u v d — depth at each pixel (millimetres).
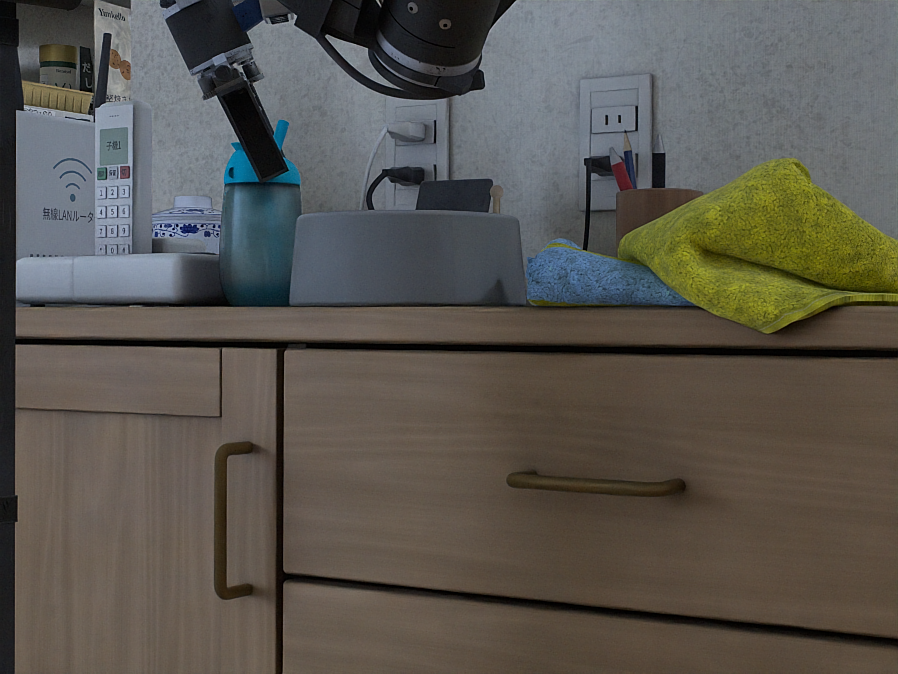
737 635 1012
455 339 1119
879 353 1404
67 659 1320
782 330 995
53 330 1317
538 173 1587
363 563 1159
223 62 1251
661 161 1394
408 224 1184
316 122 1727
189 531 1252
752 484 1006
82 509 1310
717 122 1490
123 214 1458
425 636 1132
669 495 1016
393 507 1145
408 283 1181
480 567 1108
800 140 1449
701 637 1024
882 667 964
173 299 1319
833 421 979
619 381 1053
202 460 1245
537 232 1588
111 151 1468
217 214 1597
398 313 1142
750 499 1007
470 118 1627
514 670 1095
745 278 1002
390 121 1669
